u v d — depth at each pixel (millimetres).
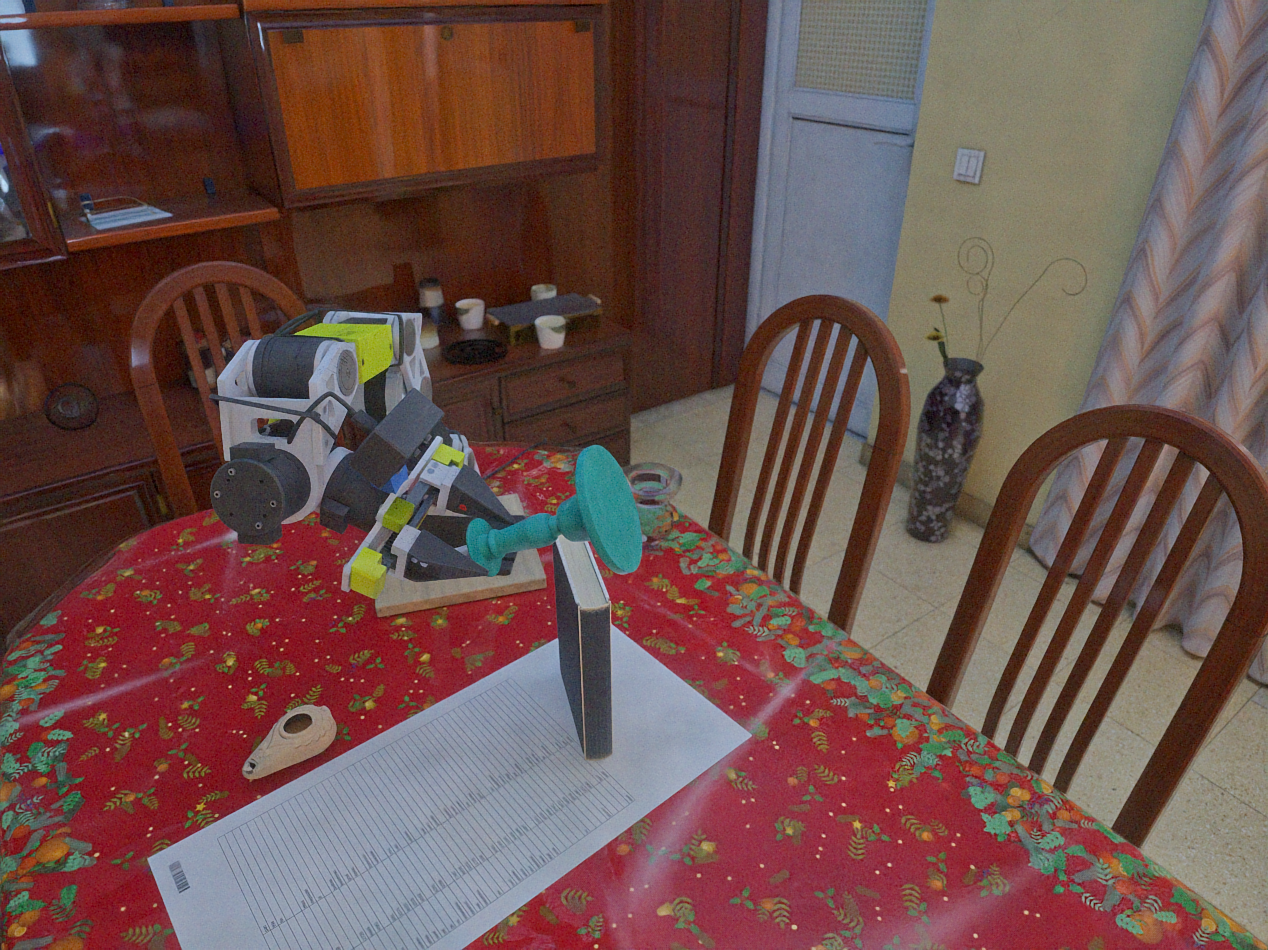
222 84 1943
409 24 1825
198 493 1908
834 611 1277
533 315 2398
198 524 1174
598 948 647
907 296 2498
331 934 654
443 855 718
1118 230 1930
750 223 3115
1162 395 1866
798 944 648
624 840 733
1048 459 976
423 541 622
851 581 1240
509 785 784
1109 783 1679
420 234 2398
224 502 578
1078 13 1851
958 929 656
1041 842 723
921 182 2337
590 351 2381
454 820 750
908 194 2385
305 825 743
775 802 767
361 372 689
